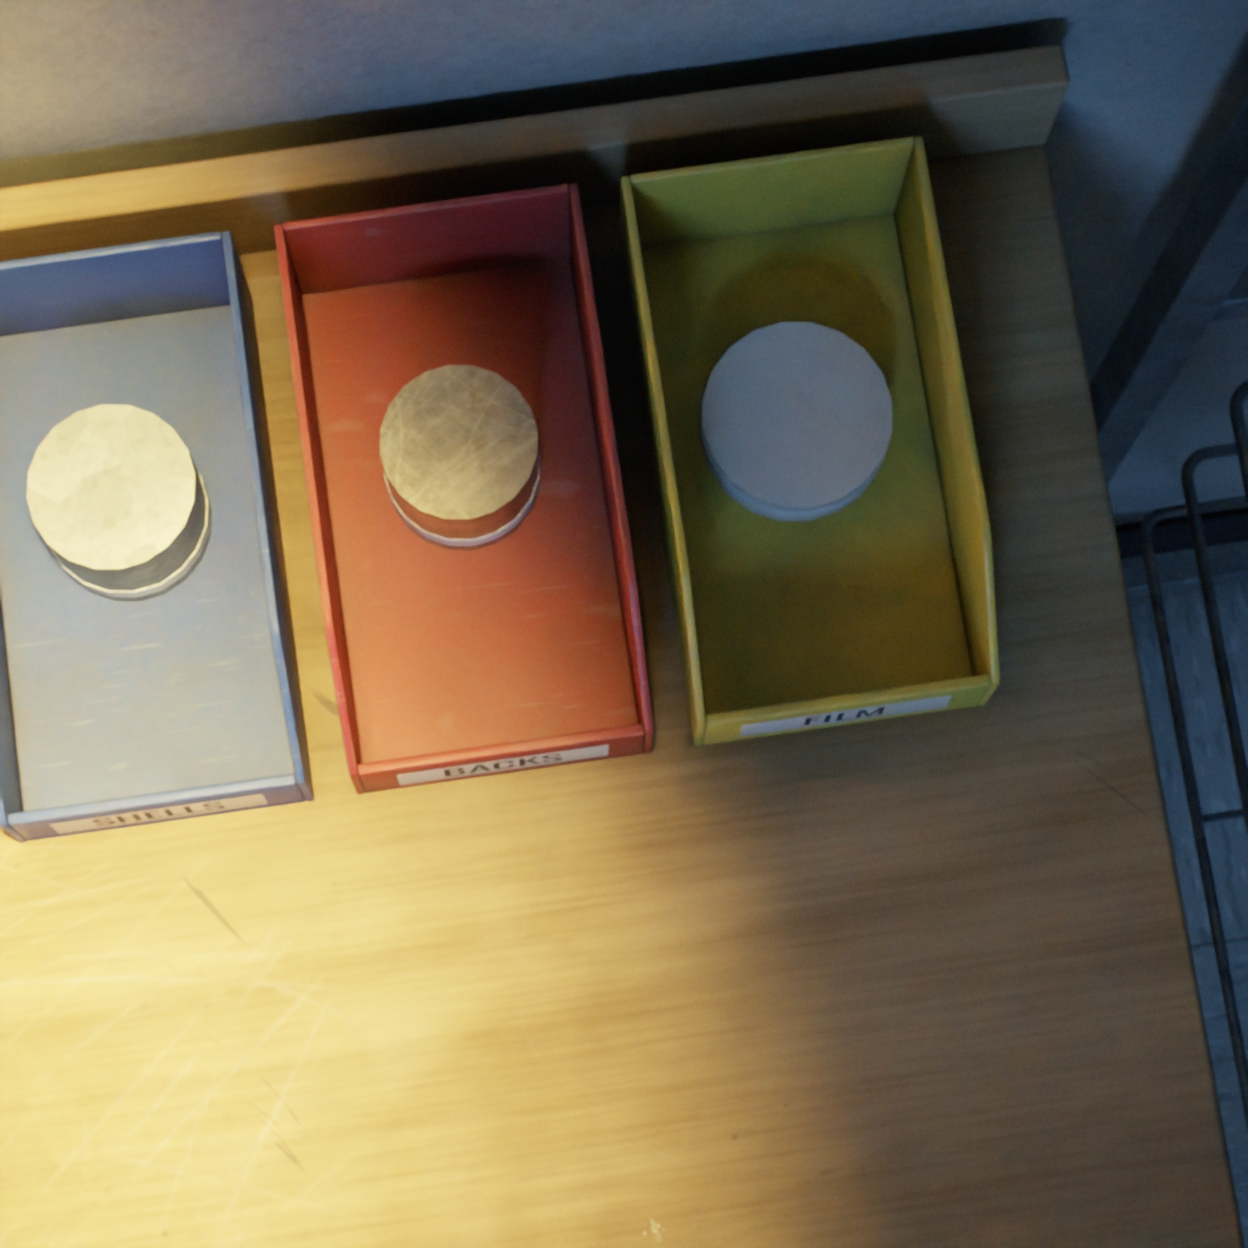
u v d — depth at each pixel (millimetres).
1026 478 1126
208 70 1045
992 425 1130
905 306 1136
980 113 1110
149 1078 1080
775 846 1097
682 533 1044
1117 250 1383
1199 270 1243
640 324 1076
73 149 1095
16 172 1108
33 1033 1083
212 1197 1071
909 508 1119
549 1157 1074
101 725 1102
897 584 1114
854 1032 1084
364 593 1112
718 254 1140
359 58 1054
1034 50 1097
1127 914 1093
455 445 1078
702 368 1130
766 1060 1082
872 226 1142
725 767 1103
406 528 1118
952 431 1080
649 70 1102
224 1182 1072
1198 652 2011
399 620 1110
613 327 1138
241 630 1109
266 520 1049
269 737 1101
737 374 1109
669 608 1116
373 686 1105
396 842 1098
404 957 1089
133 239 1110
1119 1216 1070
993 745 1105
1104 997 1086
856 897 1094
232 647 1108
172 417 1126
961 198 1149
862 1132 1076
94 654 1108
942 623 1111
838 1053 1082
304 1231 1069
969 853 1097
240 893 1094
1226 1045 1958
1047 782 1102
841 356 1111
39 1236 1068
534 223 1097
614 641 1109
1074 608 1116
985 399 1132
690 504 1120
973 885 1095
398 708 1104
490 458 1077
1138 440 1725
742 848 1097
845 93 1094
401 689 1105
